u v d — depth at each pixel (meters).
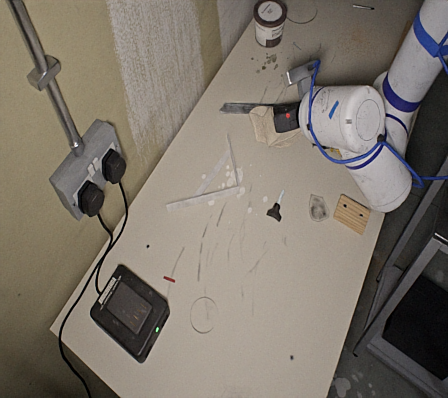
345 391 1.537
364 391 1.537
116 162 0.793
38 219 0.751
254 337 0.851
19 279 0.758
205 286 0.907
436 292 1.449
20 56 0.600
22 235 0.727
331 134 0.747
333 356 0.827
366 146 0.718
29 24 0.569
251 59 1.246
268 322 0.865
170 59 0.984
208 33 1.119
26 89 0.630
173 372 0.824
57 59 0.666
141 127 0.967
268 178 1.038
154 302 0.843
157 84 0.968
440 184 1.211
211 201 1.011
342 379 1.558
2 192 0.654
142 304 0.825
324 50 1.255
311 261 0.927
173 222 0.987
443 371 1.359
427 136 2.097
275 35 1.231
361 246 0.940
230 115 1.143
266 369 0.820
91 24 0.709
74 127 0.726
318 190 1.016
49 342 0.916
